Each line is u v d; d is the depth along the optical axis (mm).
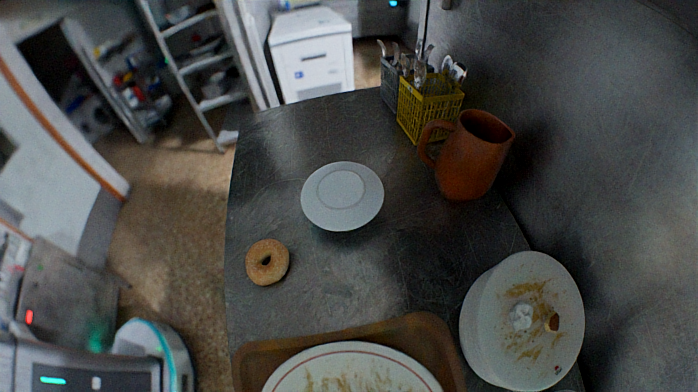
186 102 2658
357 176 395
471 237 380
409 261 364
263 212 432
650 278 115
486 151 289
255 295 339
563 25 166
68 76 1654
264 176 487
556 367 173
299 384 231
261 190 464
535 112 285
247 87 1332
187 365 783
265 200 449
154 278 1177
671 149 82
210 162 1793
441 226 397
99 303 753
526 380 175
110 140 2518
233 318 315
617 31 98
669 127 78
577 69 179
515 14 234
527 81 278
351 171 399
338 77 1695
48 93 1461
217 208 1499
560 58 198
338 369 245
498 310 240
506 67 311
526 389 166
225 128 1845
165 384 610
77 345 470
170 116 2485
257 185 473
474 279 336
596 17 114
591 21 124
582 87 183
